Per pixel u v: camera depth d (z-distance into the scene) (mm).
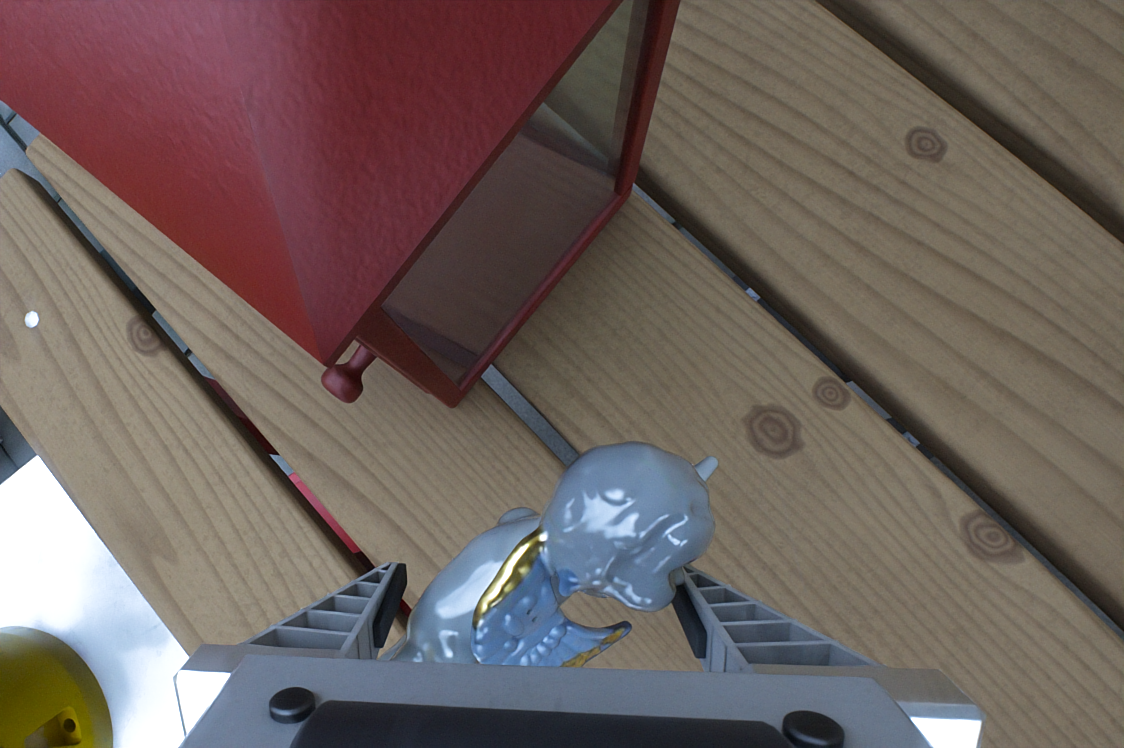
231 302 289
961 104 232
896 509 224
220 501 287
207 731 86
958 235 223
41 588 462
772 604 233
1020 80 220
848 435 229
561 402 253
